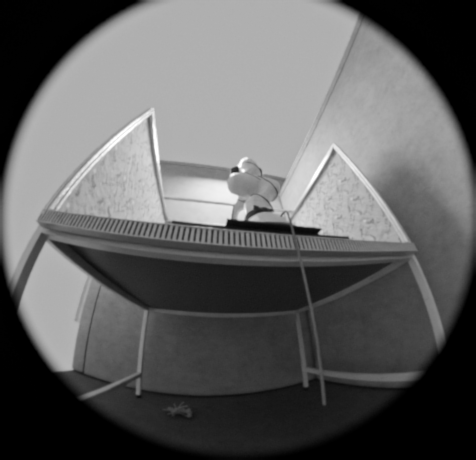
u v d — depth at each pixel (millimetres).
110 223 316
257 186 717
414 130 657
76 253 437
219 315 1343
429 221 604
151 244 338
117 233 305
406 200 769
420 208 668
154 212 1455
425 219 631
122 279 632
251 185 710
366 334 881
